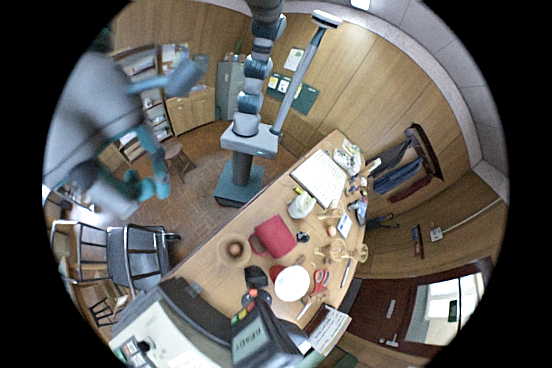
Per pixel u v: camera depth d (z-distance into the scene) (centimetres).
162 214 77.7
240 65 102.8
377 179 118.8
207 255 20.5
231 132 51.3
